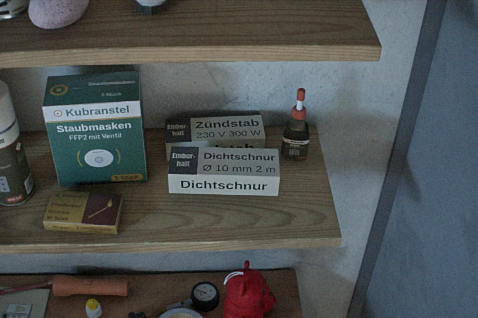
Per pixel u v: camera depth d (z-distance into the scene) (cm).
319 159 105.2
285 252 136.4
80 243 91.1
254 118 106.1
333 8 76.0
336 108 109.7
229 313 122.6
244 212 96.3
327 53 70.6
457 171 90.8
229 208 96.9
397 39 100.3
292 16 74.3
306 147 102.7
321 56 70.8
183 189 93.3
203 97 106.4
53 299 130.9
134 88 91.4
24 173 93.6
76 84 91.8
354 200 126.3
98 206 93.7
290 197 98.8
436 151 99.1
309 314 154.0
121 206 94.8
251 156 94.2
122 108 89.9
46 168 102.0
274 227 94.3
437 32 98.5
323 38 71.0
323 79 105.2
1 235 91.5
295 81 105.2
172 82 103.8
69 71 100.9
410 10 96.6
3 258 132.7
